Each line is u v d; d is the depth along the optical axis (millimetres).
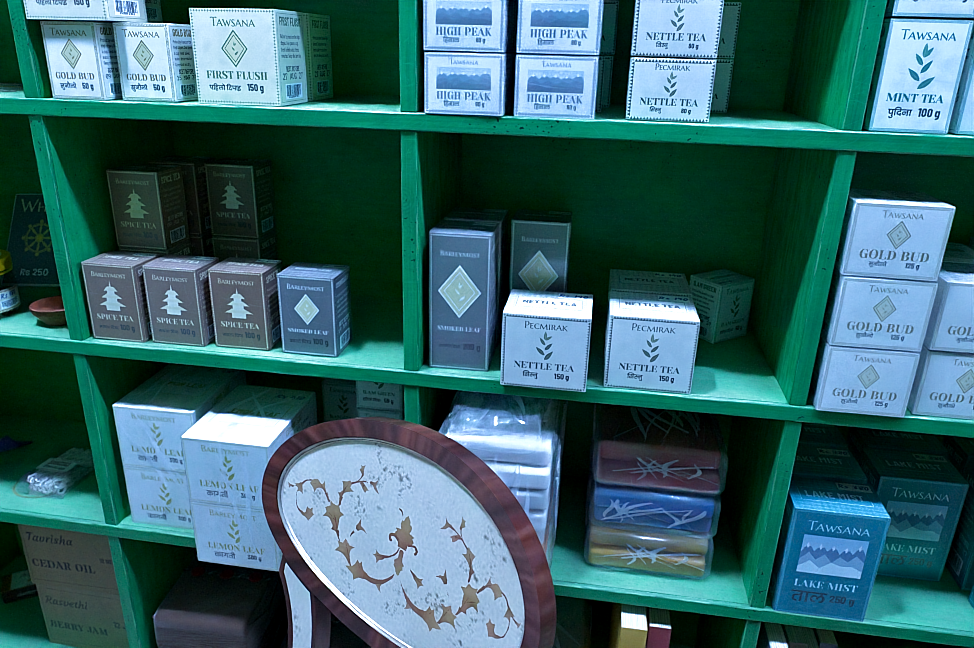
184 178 1023
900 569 977
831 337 782
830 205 740
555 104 750
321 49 903
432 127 774
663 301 871
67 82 825
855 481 932
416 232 820
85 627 1222
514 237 913
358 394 1035
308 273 893
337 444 819
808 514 864
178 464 1003
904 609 926
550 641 640
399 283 1131
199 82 813
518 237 912
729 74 865
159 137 1072
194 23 791
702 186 1009
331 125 791
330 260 1135
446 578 730
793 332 828
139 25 801
